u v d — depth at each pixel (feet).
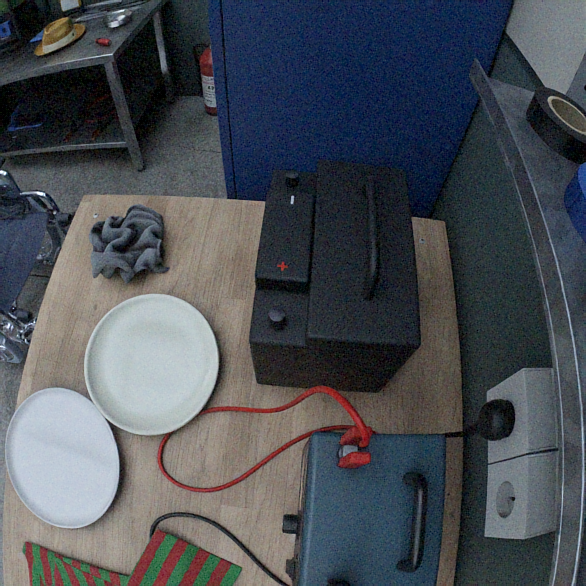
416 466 1.248
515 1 1.246
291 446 1.704
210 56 5.940
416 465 1.250
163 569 1.323
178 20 5.797
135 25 4.546
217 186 6.168
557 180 0.660
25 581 1.179
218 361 1.805
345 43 1.642
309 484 1.223
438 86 1.781
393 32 1.552
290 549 1.466
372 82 1.825
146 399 1.737
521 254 1.434
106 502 1.463
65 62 4.123
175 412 1.714
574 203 0.594
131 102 6.260
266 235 1.475
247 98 1.978
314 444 1.287
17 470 1.469
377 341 1.299
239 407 1.712
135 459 1.622
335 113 2.028
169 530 1.471
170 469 1.616
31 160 6.506
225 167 2.456
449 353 1.942
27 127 6.012
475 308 1.860
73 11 5.210
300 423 1.757
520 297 1.421
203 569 1.372
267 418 1.762
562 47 0.989
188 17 5.754
